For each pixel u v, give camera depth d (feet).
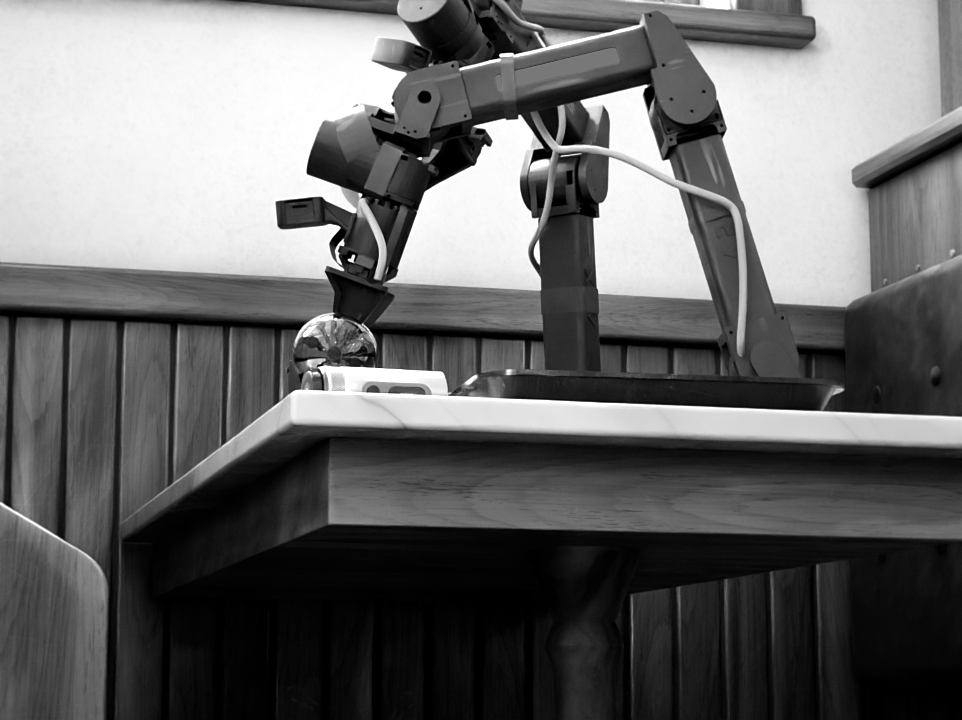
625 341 9.269
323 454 5.363
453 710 8.849
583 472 5.453
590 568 5.930
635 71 6.931
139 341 8.754
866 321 9.120
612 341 9.284
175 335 8.800
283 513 5.857
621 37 6.945
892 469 5.670
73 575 4.835
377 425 5.138
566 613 5.974
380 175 6.855
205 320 8.800
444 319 9.032
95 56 8.900
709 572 6.982
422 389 5.703
